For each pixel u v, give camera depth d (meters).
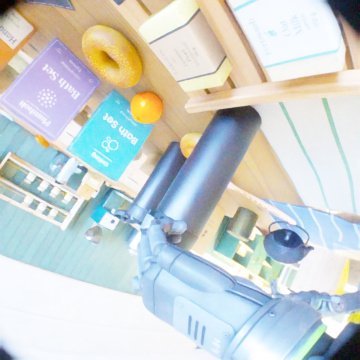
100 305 2.638
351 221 0.385
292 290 2.836
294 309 0.094
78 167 1.911
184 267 0.126
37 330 2.143
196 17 0.164
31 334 2.099
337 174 0.288
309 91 0.163
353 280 4.055
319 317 0.091
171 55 0.199
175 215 0.237
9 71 1.507
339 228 0.438
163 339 3.572
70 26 0.303
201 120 0.366
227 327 0.104
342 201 0.339
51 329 2.251
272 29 0.128
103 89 0.453
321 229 0.500
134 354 3.161
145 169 0.656
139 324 3.136
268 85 0.195
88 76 0.401
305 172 0.329
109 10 0.240
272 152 0.338
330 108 0.203
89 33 0.261
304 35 0.119
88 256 2.394
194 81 0.218
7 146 1.724
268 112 0.261
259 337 0.088
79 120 2.094
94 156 0.417
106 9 0.240
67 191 2.034
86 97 0.408
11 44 0.325
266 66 0.157
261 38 0.138
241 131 0.258
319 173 0.311
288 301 0.104
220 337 0.105
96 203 2.354
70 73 0.378
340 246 0.523
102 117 0.416
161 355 3.578
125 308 2.909
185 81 0.225
